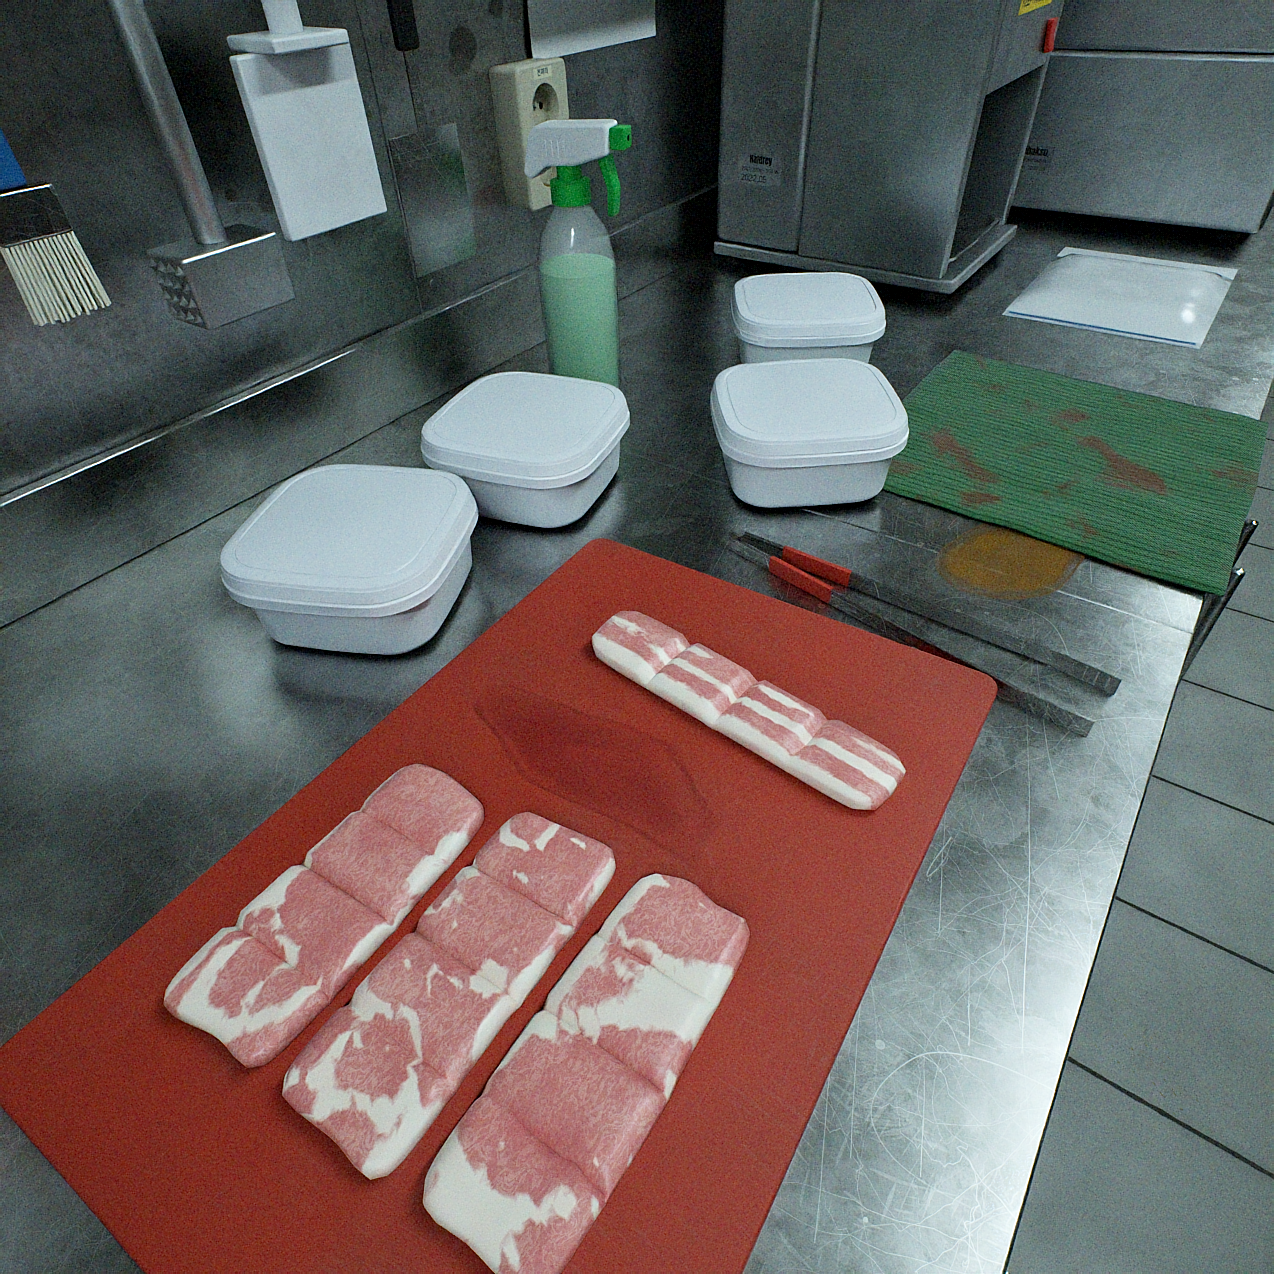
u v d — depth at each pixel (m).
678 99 0.991
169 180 0.573
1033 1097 0.332
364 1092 0.316
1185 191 1.067
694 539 0.630
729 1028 0.341
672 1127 0.315
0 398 0.539
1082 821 0.429
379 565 0.502
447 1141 0.303
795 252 1.040
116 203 0.552
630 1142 0.301
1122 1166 1.051
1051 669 0.513
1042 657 0.514
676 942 0.356
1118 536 0.609
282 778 0.468
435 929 0.366
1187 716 1.606
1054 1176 1.044
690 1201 0.297
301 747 0.485
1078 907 0.393
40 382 0.553
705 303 1.001
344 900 0.377
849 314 0.774
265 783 0.465
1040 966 0.372
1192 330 0.868
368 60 0.657
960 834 0.425
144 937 0.381
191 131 0.573
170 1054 0.342
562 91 0.788
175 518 0.650
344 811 0.431
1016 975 0.369
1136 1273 0.972
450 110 0.736
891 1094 0.335
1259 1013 1.186
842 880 0.391
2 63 0.482
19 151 0.502
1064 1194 1.030
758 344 0.781
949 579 0.583
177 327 0.612
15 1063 0.342
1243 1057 1.143
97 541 0.607
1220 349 0.850
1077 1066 1.139
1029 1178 0.312
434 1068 0.326
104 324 0.572
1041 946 0.379
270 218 0.639
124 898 0.414
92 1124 0.323
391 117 0.690
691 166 1.062
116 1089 0.332
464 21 0.716
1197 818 1.432
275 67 0.530
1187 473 0.673
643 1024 0.331
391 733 0.471
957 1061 0.343
